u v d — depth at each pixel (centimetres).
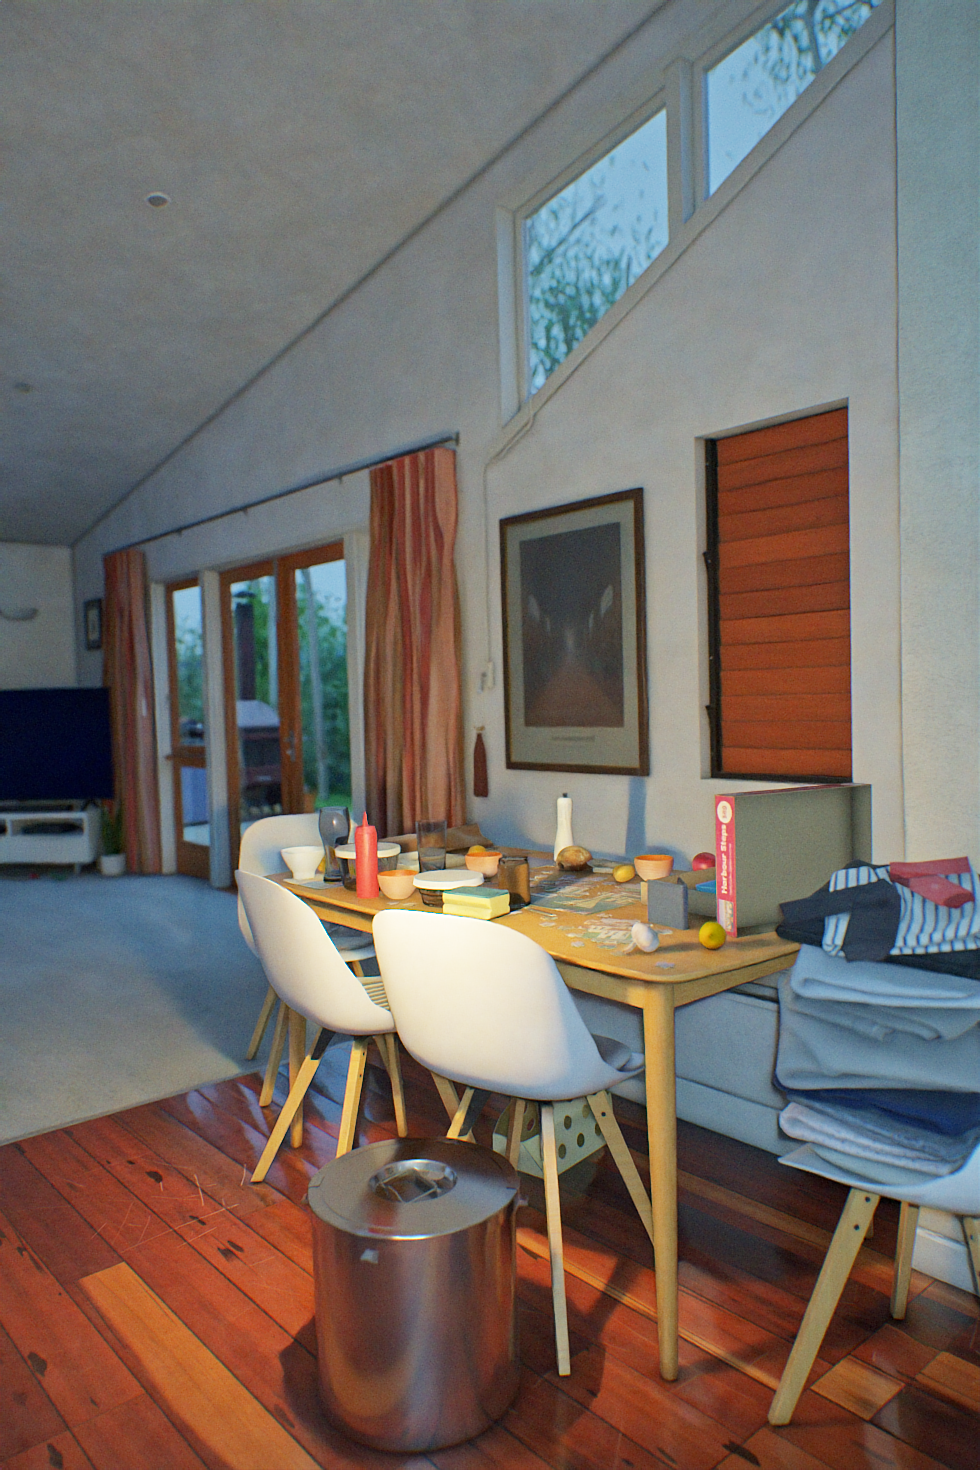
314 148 413.0
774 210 334.8
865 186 310.8
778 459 347.2
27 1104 314.2
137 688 724.1
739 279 346.3
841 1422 168.6
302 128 400.7
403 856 298.2
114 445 665.6
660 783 383.5
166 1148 280.2
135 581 726.2
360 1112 301.1
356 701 537.4
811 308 326.5
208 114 386.3
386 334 500.3
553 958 187.7
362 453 521.0
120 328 526.4
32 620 827.1
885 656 313.5
